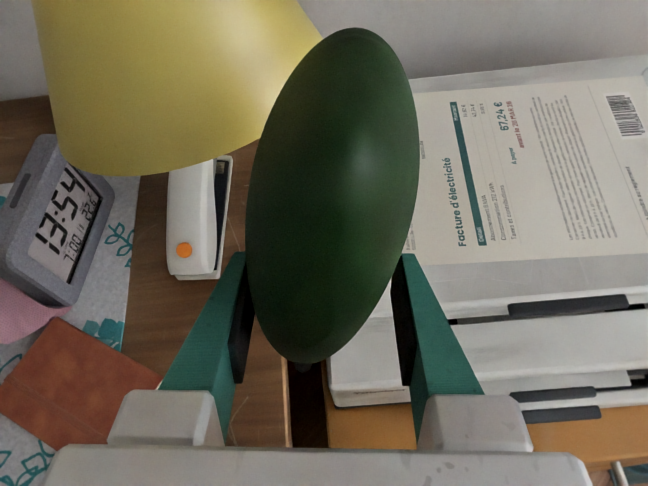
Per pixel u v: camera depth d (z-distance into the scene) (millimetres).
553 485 68
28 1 519
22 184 400
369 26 585
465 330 451
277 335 112
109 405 395
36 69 594
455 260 442
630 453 485
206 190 438
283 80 190
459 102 533
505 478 68
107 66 171
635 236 439
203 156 183
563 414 471
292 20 198
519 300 421
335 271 92
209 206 444
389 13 572
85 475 69
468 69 659
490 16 589
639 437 491
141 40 167
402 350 116
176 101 175
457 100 534
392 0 558
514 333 446
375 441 510
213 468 70
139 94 174
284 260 94
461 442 84
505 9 582
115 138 182
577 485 68
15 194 395
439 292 429
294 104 95
